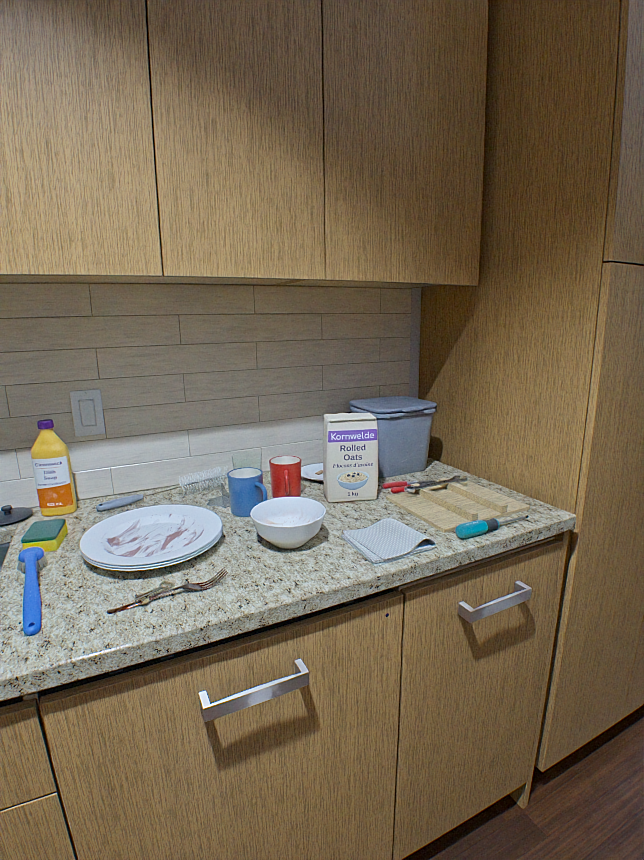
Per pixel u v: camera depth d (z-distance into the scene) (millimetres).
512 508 1059
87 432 1140
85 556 819
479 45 1081
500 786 1169
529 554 1010
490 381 1282
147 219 847
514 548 959
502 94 1121
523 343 1166
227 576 807
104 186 805
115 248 834
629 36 843
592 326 994
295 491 1153
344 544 920
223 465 1322
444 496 1140
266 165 922
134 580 795
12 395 1056
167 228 866
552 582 1073
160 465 1242
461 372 1382
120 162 808
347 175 1002
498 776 1153
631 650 1338
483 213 1230
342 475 1115
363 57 963
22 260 773
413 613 885
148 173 832
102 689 641
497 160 1164
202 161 868
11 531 1005
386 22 968
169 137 834
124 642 635
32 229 770
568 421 1076
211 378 1257
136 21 770
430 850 1155
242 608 714
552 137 1018
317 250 1007
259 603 727
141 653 640
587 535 1099
